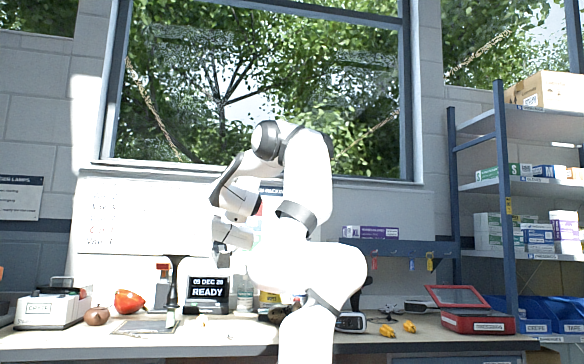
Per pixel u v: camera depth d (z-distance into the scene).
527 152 2.168
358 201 1.877
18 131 1.665
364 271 0.758
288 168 0.820
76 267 1.585
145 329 1.219
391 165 8.103
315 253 0.745
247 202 1.221
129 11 1.978
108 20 1.825
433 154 2.047
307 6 2.164
